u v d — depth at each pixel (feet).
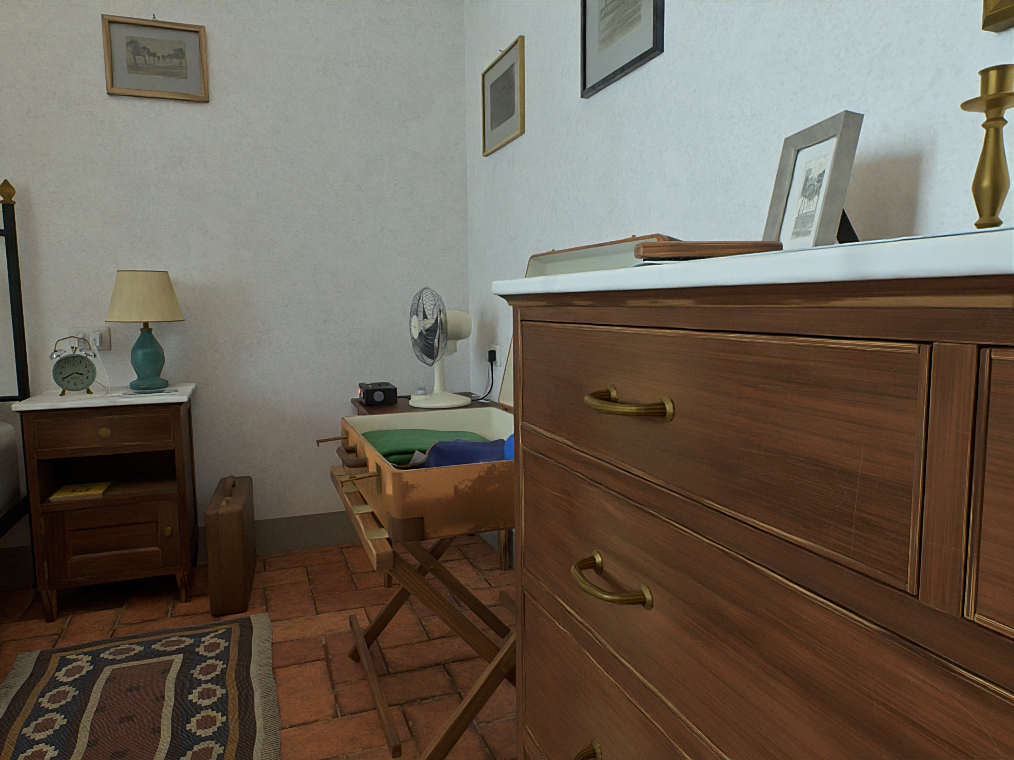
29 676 5.604
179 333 7.795
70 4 7.148
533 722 2.851
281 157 7.981
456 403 7.549
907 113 2.951
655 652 1.935
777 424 1.442
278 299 8.120
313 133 8.074
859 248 1.145
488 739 4.761
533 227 6.817
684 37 4.387
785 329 1.400
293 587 7.358
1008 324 0.989
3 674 5.676
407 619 6.584
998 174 2.284
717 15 4.078
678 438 1.781
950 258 0.995
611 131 5.302
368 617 6.646
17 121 7.091
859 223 3.208
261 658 5.876
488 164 7.966
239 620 6.558
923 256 1.034
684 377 1.743
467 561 8.041
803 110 3.493
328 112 8.108
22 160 7.137
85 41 7.224
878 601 1.220
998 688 1.029
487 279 8.191
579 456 2.317
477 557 8.165
